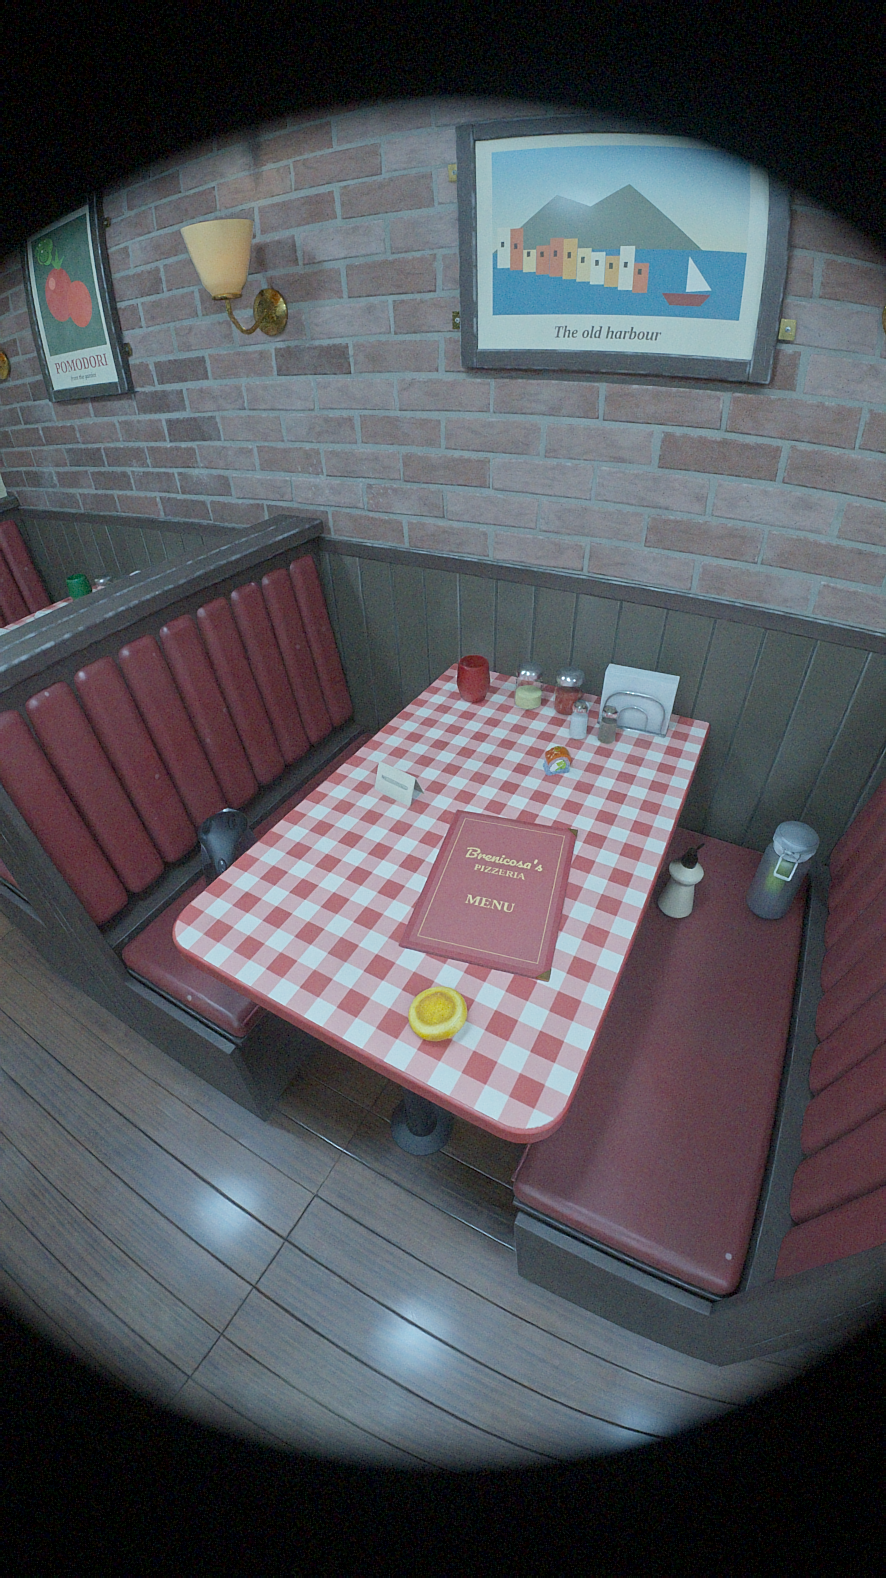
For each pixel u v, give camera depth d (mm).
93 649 1086
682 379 966
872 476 907
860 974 887
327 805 1129
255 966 855
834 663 1110
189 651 1263
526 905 920
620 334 956
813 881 1306
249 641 1411
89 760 1111
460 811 1094
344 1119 1382
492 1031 769
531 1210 886
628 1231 807
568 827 1064
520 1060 738
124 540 1936
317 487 1457
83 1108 1389
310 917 923
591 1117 941
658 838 1036
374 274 1091
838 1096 778
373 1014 793
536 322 1005
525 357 1041
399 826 1078
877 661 1067
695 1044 1030
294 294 1189
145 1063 1489
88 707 1100
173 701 1253
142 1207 1216
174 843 1323
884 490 909
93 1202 1216
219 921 920
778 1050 1012
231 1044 1138
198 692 1305
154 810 1263
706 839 1429
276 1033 1333
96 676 1091
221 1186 1259
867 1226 559
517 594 1365
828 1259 597
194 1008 1143
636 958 1177
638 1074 994
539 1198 854
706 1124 920
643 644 1286
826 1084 858
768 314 827
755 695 1228
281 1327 1044
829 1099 800
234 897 958
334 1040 771
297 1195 1248
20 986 1664
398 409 1245
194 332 1353
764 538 1054
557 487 1184
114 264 1327
